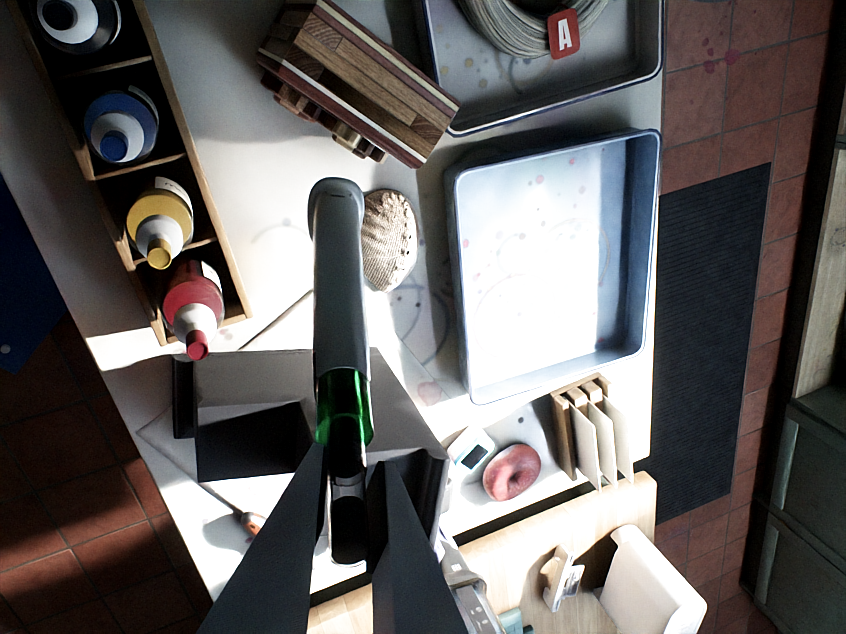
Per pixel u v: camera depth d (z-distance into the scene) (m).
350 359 0.213
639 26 0.690
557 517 1.001
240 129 0.606
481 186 0.713
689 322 2.096
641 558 0.984
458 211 0.676
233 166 0.618
